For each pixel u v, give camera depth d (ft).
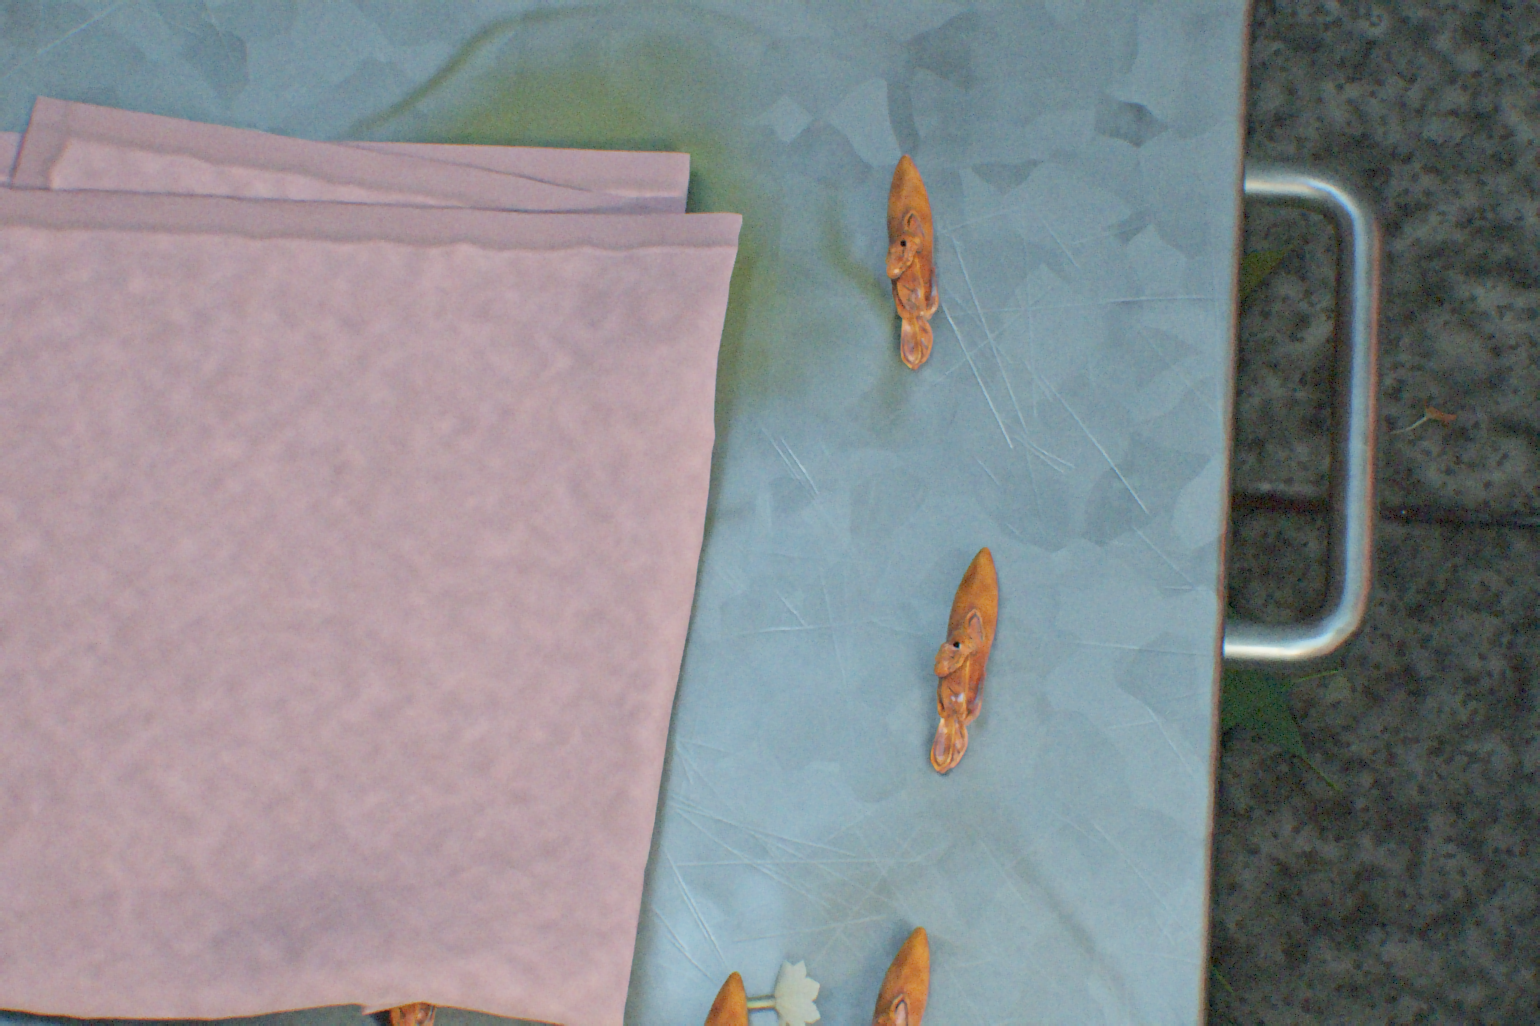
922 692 2.137
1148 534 2.164
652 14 2.273
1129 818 2.112
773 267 2.218
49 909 2.084
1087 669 2.139
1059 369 2.196
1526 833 4.529
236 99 2.260
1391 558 4.641
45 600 2.145
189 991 2.054
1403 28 4.865
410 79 2.262
